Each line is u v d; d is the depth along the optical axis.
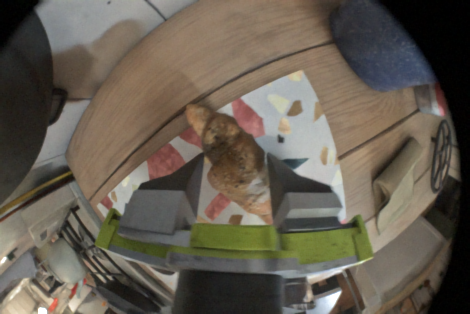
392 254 0.507
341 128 0.119
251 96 0.132
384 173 0.105
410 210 0.107
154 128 0.169
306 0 0.053
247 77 0.125
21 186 0.146
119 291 0.293
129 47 0.123
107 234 0.081
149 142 0.178
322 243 0.062
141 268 0.346
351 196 0.145
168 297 0.364
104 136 0.189
